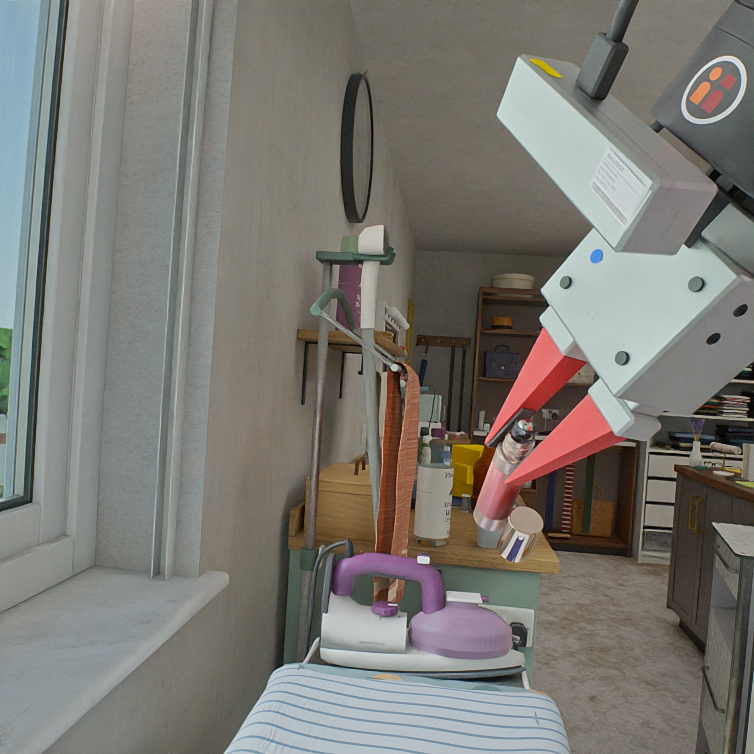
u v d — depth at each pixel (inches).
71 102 35.87
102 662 27.44
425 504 58.65
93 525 39.96
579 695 104.96
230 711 47.55
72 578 37.69
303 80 56.69
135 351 40.17
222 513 43.34
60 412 37.04
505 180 138.43
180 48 39.92
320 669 32.64
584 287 11.35
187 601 35.48
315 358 69.69
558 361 12.58
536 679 110.10
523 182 138.91
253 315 47.28
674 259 9.96
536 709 29.83
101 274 39.07
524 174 133.54
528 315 215.38
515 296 202.11
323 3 62.05
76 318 38.03
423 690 30.99
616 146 7.34
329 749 25.51
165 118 40.01
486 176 136.65
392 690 30.78
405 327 150.20
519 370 215.66
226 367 42.33
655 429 11.30
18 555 33.27
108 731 29.31
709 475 124.37
